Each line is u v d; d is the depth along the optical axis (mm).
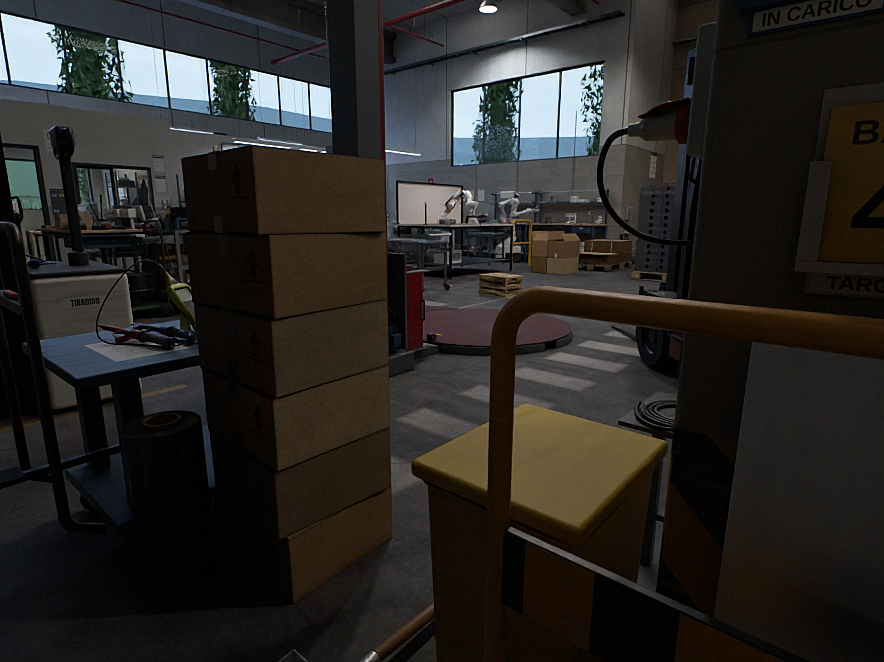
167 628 1332
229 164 1233
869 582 551
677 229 3651
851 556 558
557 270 9550
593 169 11690
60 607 1401
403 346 3652
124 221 6638
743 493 619
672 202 8282
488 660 769
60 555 1616
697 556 757
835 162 570
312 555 1447
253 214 1194
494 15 12663
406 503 1921
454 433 2544
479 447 1114
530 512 878
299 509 1403
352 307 1437
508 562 723
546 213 12631
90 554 1622
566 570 660
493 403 684
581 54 11437
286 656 1182
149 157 9118
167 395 3067
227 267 1330
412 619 1298
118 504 1596
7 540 1689
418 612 1391
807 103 589
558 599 676
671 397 1456
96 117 8433
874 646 557
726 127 645
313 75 15386
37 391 1329
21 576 1521
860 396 531
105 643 1284
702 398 717
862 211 558
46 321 2626
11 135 7656
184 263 5683
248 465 1428
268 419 1312
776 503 598
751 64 617
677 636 576
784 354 569
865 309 585
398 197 9325
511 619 973
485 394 3105
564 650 924
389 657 1248
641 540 1165
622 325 5099
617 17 10759
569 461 1051
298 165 1246
